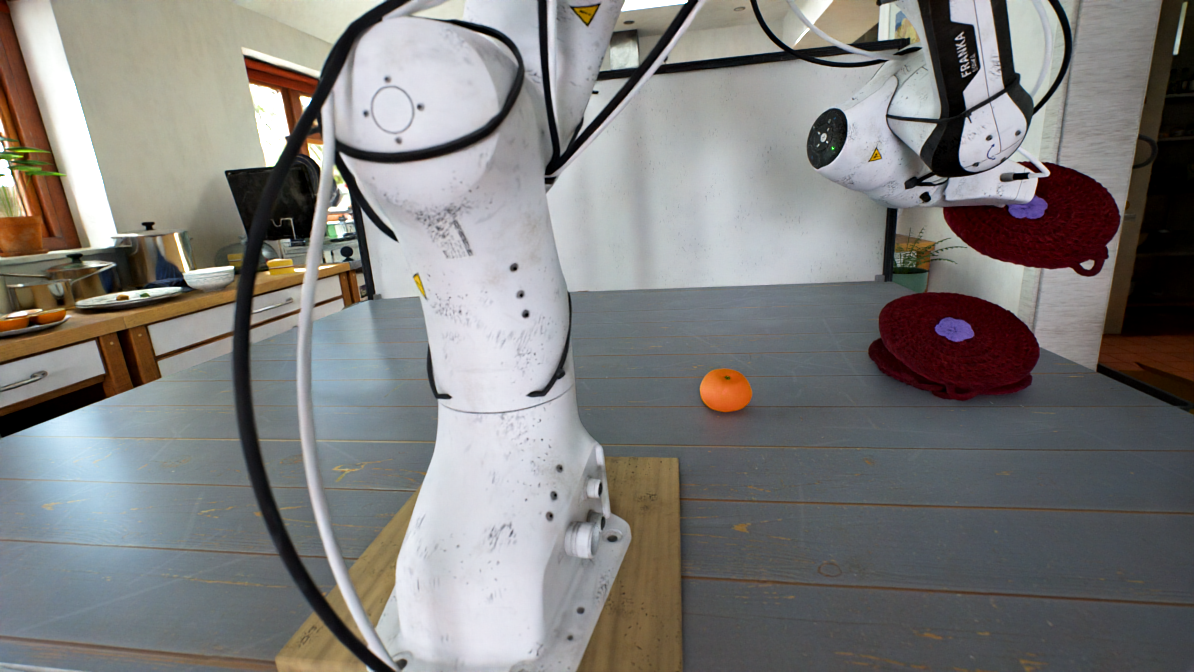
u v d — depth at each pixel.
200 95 2.421
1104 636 0.328
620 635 0.337
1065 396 0.661
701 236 1.498
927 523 0.443
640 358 0.922
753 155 1.413
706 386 0.682
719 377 0.681
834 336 0.970
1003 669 0.311
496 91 0.257
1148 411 0.608
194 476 0.611
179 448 0.689
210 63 2.479
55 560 0.474
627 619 0.349
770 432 0.621
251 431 0.187
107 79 2.022
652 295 1.449
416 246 0.315
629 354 0.948
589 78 0.369
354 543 0.469
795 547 0.425
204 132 2.436
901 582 0.382
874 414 0.648
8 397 1.209
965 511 0.455
